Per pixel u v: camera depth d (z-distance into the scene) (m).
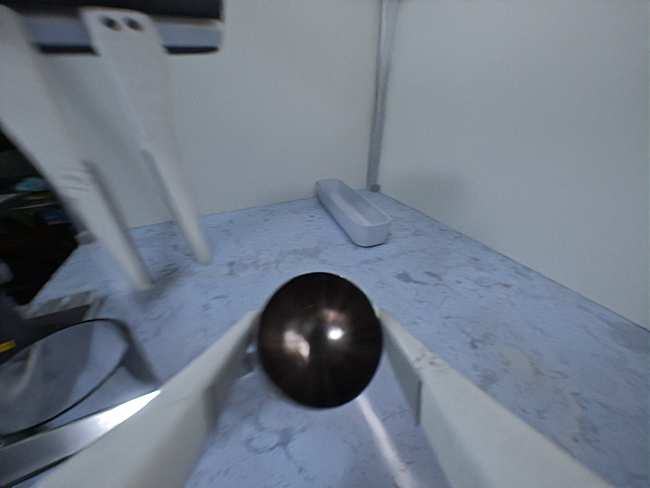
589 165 0.405
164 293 0.472
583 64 0.385
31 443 0.072
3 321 0.291
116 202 0.671
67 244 2.091
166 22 0.099
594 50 0.371
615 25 0.346
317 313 0.107
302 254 0.586
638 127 0.348
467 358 0.347
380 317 0.082
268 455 0.254
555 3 0.398
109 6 0.089
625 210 0.378
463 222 0.655
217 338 0.381
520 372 0.328
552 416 0.281
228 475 0.240
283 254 0.587
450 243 0.623
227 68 0.631
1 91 0.068
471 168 0.600
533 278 0.499
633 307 0.393
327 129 0.821
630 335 0.375
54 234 1.368
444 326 0.397
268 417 0.285
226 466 0.246
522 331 0.386
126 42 0.086
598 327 0.389
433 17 0.602
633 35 0.333
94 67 0.531
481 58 0.523
